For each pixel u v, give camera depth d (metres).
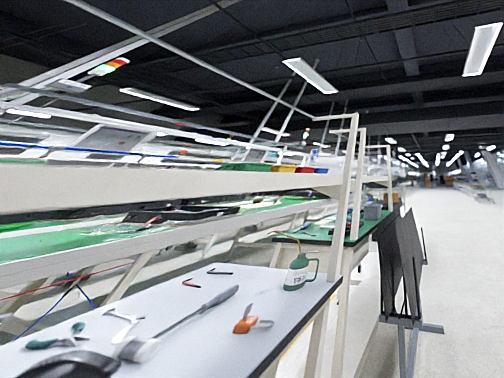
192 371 0.341
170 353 0.377
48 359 0.315
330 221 1.451
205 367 0.348
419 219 4.299
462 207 5.859
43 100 5.193
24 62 5.053
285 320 0.460
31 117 4.981
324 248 1.001
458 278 1.780
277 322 0.454
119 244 1.079
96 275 1.962
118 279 1.873
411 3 3.314
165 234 1.263
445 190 13.286
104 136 1.330
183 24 2.194
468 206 6.033
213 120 9.304
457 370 0.935
